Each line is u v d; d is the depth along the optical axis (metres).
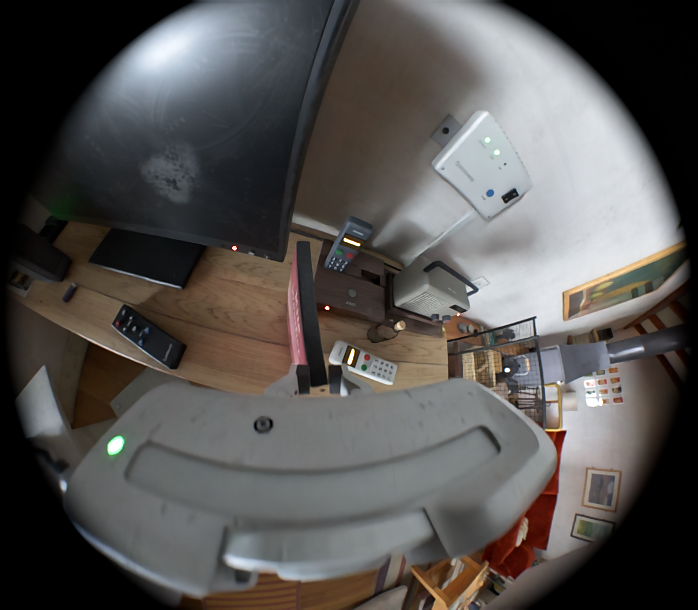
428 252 0.417
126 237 0.163
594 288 0.287
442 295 0.319
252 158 0.103
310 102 0.064
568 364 0.674
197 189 0.120
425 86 0.094
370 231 0.237
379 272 0.391
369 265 0.385
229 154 0.093
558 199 0.151
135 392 0.345
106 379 0.276
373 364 0.317
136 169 0.065
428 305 0.365
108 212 0.091
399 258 0.485
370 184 0.275
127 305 0.150
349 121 0.161
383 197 0.300
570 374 0.637
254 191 0.138
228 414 0.050
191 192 0.121
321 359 0.120
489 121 0.095
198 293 0.239
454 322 0.791
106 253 0.132
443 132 0.147
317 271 0.321
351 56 0.070
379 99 0.124
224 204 0.148
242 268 0.292
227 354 0.236
